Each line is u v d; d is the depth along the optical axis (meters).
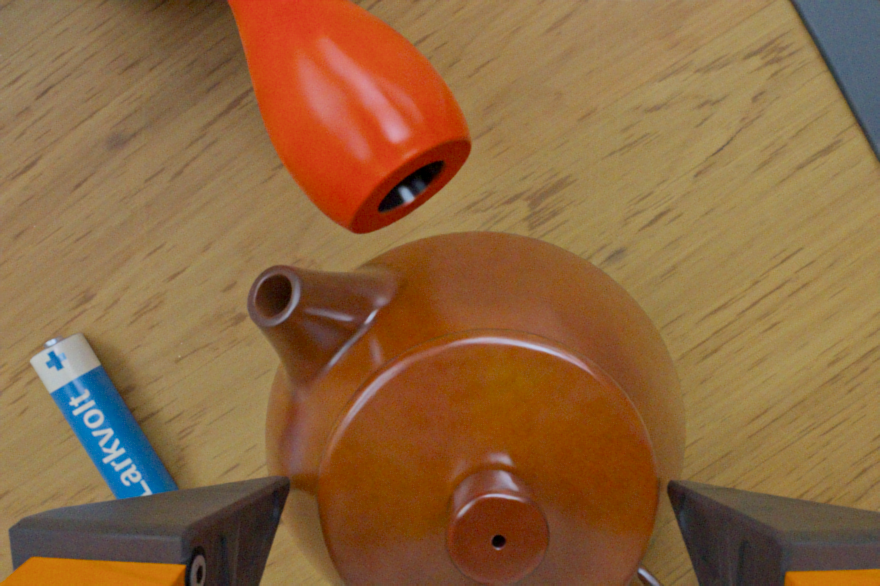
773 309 0.198
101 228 0.189
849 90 0.189
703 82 0.190
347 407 0.141
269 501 0.144
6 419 0.194
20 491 0.196
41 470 0.196
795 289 0.198
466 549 0.127
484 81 0.188
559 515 0.143
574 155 0.191
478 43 0.187
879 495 0.206
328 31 0.113
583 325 0.153
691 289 0.197
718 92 0.191
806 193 0.195
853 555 0.097
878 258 0.198
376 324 0.153
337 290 0.150
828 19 0.187
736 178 0.194
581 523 0.144
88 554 0.099
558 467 0.142
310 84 0.111
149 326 0.192
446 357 0.139
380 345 0.149
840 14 0.187
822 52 0.189
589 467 0.143
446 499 0.141
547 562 0.144
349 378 0.149
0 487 0.196
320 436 0.149
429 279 0.158
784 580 0.098
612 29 0.188
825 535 0.099
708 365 0.199
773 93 0.191
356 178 0.111
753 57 0.190
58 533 0.099
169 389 0.195
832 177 0.195
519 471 0.141
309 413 0.154
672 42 0.189
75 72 0.184
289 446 0.160
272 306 0.152
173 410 0.195
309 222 0.191
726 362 0.199
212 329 0.193
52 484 0.196
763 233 0.196
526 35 0.188
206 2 0.184
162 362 0.194
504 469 0.141
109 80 0.185
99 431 0.181
